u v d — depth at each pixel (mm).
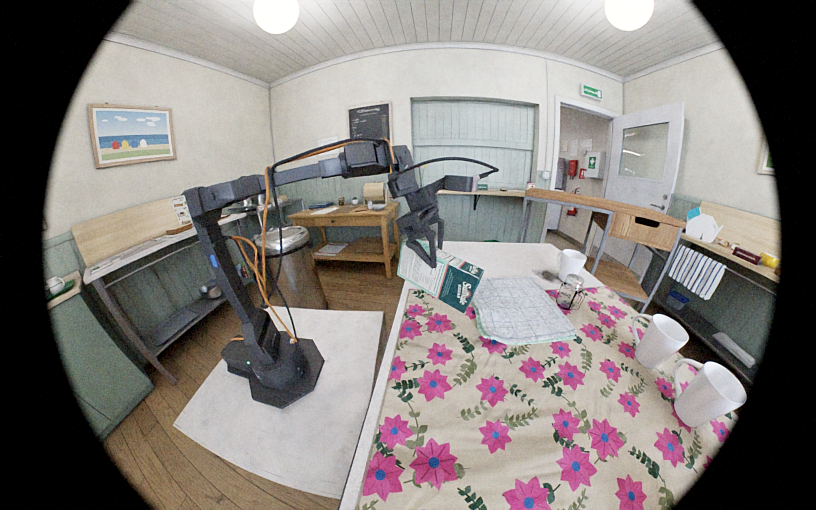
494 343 338
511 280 539
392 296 1642
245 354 318
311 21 862
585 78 1210
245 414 224
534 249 770
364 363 394
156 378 488
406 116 1751
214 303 1108
